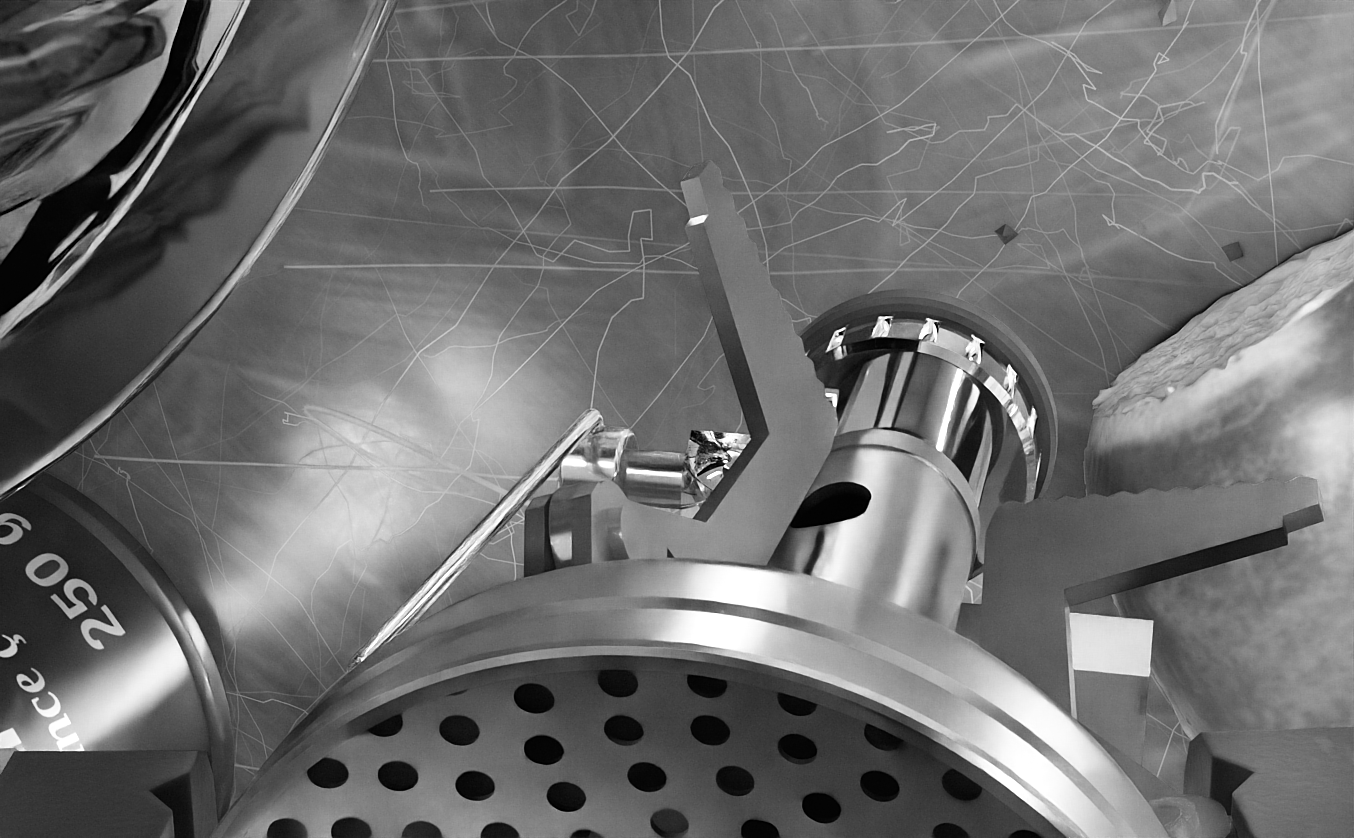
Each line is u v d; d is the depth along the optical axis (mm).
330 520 434
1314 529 307
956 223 369
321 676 447
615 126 385
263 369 428
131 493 449
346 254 413
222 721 455
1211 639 320
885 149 369
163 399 438
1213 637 319
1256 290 346
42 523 443
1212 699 325
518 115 391
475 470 418
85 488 453
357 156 405
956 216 369
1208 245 356
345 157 406
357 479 428
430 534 426
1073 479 377
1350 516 306
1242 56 344
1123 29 349
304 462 431
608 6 379
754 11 370
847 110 370
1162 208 356
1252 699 318
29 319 269
